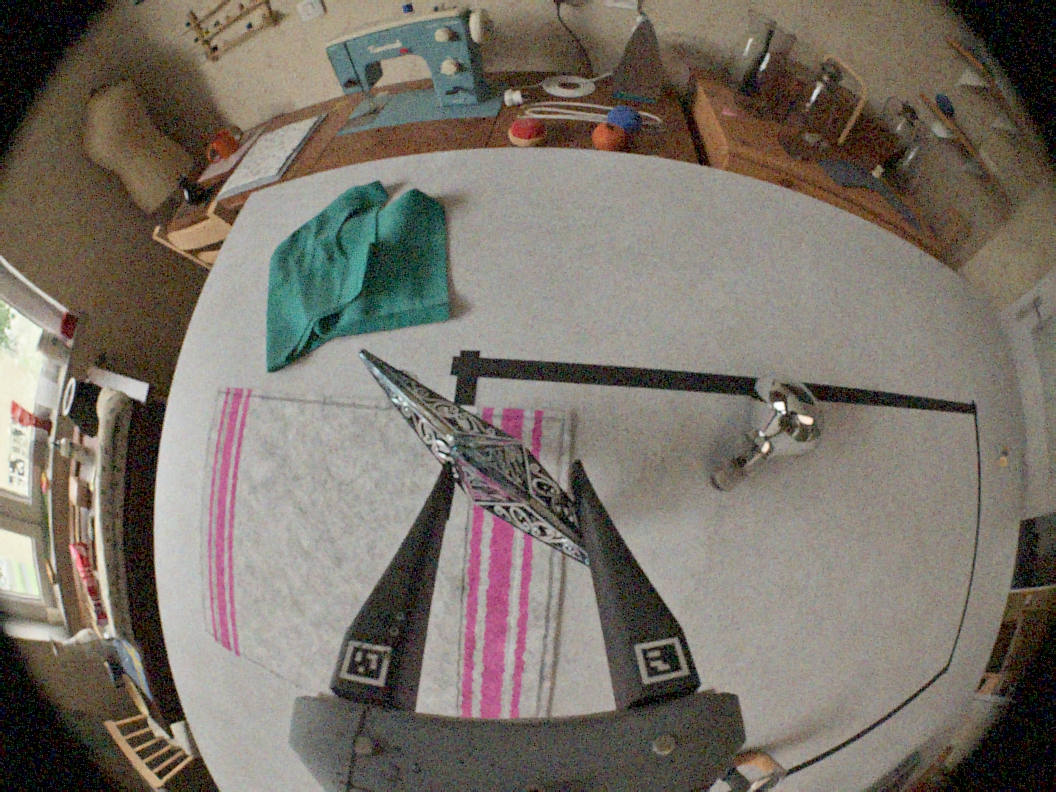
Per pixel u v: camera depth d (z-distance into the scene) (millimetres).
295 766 191
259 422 316
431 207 365
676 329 322
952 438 257
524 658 246
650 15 510
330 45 458
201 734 180
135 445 495
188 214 698
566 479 288
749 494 275
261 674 235
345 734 52
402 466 297
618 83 612
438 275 349
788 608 238
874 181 485
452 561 273
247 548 278
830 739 163
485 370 320
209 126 757
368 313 329
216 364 344
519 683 238
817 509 263
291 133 723
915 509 243
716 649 236
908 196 493
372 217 366
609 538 136
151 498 552
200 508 290
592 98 669
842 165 490
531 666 243
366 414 312
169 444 317
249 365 339
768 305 325
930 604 193
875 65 310
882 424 278
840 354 305
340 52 482
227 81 592
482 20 453
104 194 509
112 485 419
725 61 576
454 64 548
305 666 241
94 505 451
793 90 440
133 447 494
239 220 420
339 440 306
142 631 367
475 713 229
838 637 217
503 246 357
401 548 129
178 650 231
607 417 302
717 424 295
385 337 335
